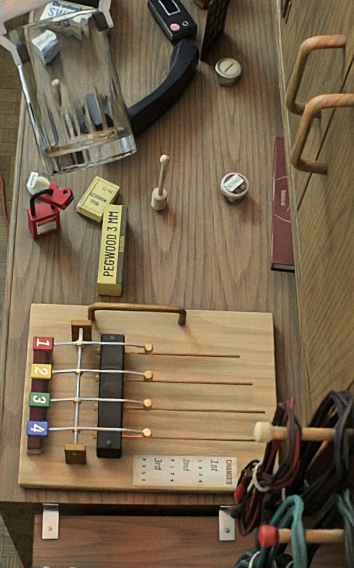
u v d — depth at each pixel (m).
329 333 0.862
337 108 0.847
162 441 1.072
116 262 1.154
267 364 1.125
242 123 1.308
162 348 1.124
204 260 1.205
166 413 1.087
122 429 1.021
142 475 1.051
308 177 0.968
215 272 1.198
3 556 1.670
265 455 0.754
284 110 1.102
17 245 1.192
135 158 1.267
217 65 1.324
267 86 1.342
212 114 1.311
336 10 0.852
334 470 0.671
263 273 1.203
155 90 1.261
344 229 0.816
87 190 1.220
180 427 1.081
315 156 0.936
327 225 0.880
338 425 0.658
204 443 1.075
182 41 1.313
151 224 1.222
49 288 1.169
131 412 1.084
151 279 1.186
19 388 1.107
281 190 1.185
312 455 0.771
